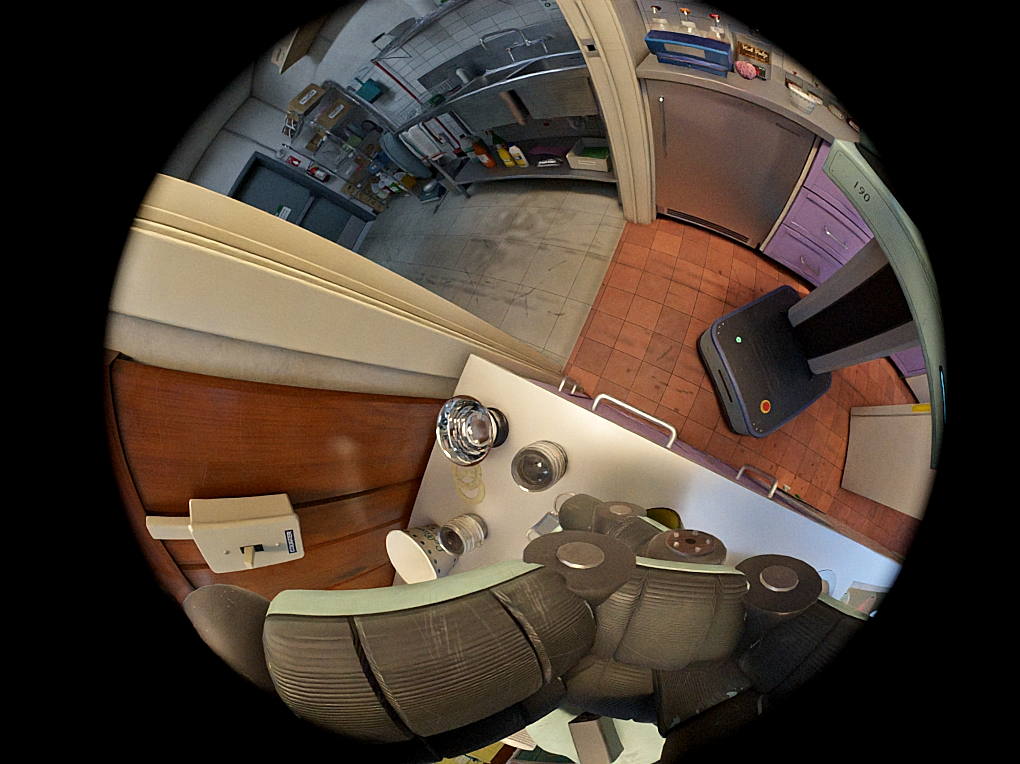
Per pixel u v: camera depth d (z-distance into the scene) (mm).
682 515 185
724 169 462
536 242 1331
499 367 290
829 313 302
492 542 267
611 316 1111
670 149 533
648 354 1022
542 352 1240
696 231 937
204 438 63
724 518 164
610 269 1131
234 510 74
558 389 545
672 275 994
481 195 1606
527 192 1416
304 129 781
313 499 174
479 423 263
